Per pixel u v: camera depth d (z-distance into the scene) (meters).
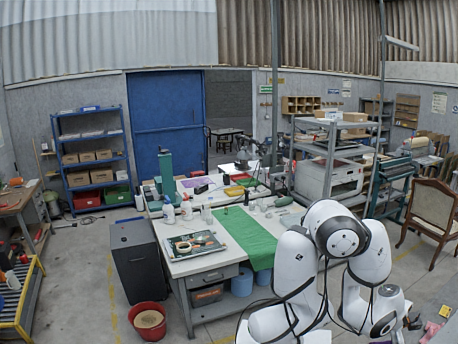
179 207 2.102
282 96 4.734
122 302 2.045
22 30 2.760
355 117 1.927
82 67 3.338
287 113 4.704
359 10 4.890
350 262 0.582
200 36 3.894
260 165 2.233
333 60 5.028
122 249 1.757
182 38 3.774
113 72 3.487
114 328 1.752
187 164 4.684
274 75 2.013
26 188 2.545
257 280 2.030
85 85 3.419
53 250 2.735
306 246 0.560
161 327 1.628
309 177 2.164
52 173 3.461
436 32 3.976
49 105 3.292
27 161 3.392
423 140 3.214
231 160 6.289
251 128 10.842
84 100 3.485
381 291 0.634
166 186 2.026
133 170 4.137
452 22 3.502
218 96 14.244
